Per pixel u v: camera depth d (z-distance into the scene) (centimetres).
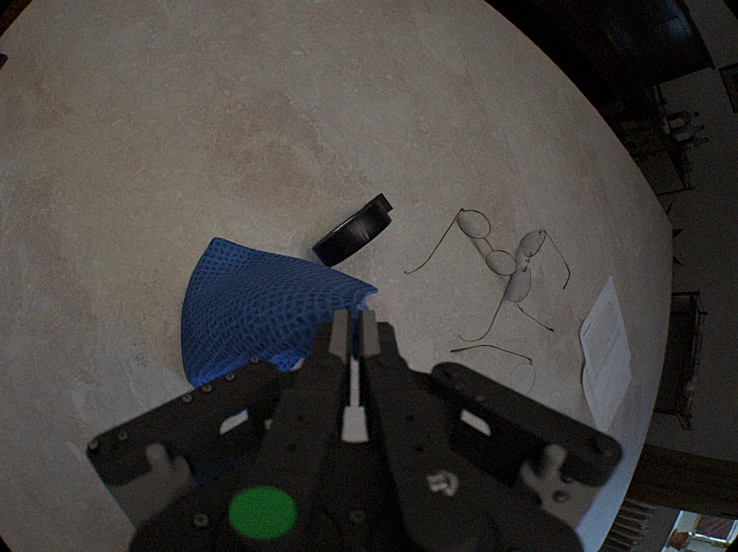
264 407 8.7
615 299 67.4
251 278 25.5
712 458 99.0
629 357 71.5
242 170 34.5
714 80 98.6
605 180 69.2
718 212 156.0
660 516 121.8
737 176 138.9
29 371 22.5
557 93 63.0
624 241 71.9
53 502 21.0
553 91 62.2
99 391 26.5
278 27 36.5
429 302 43.7
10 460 19.0
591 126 69.1
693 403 140.7
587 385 60.7
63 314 25.3
